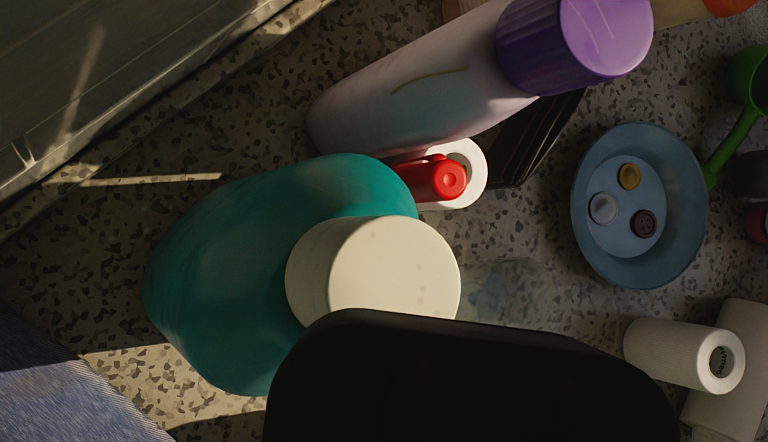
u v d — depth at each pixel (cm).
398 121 37.8
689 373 52.9
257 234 29.2
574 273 57.8
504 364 8.8
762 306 58.6
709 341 52.7
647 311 60.2
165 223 47.3
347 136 44.5
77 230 45.5
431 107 35.1
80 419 43.1
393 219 23.4
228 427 48.5
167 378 47.2
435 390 8.8
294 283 25.7
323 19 51.2
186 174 47.8
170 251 39.6
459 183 37.1
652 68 60.8
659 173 60.0
